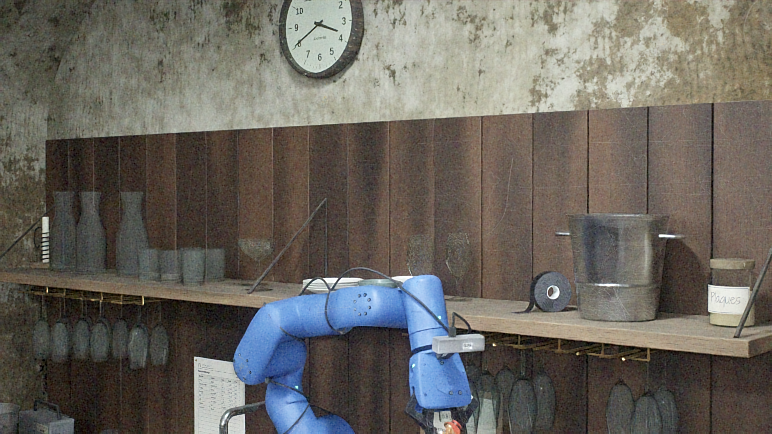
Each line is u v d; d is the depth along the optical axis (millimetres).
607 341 1938
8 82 3513
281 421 2165
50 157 3617
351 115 2757
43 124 3651
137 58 3345
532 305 2176
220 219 3064
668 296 2180
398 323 1952
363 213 2711
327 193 2792
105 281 2936
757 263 2062
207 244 3103
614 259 2000
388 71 2679
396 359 2651
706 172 2123
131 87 3364
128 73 3375
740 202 2081
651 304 2028
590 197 2293
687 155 2148
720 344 1801
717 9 2125
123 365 3376
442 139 2545
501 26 2465
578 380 2319
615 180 2254
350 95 2759
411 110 2632
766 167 2047
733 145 2088
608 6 2285
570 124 2320
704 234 2128
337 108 2788
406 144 2618
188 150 3151
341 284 2494
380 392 2686
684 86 2170
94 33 3487
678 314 2145
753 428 2073
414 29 2628
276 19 2930
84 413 3518
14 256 3579
